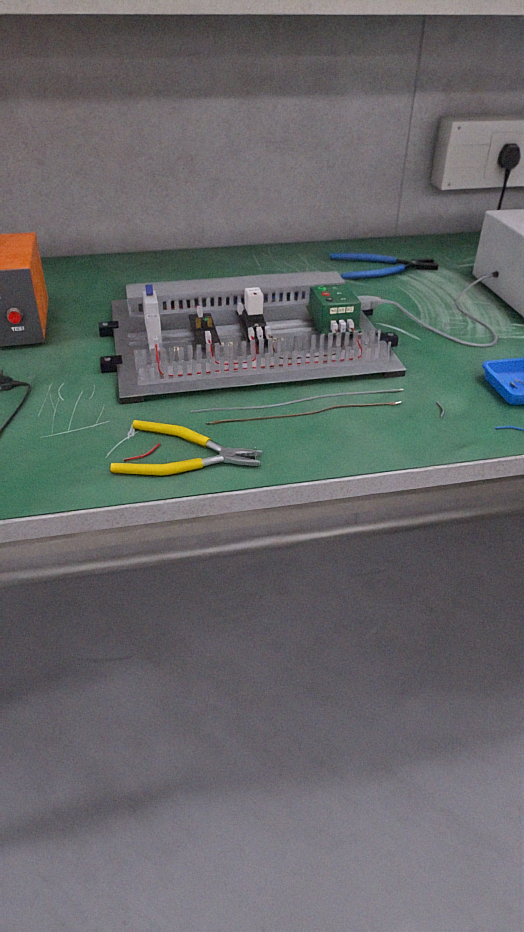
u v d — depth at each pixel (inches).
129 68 43.81
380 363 36.55
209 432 31.92
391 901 45.98
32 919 44.80
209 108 46.23
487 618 65.66
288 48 45.03
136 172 47.75
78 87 43.85
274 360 35.19
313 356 35.50
